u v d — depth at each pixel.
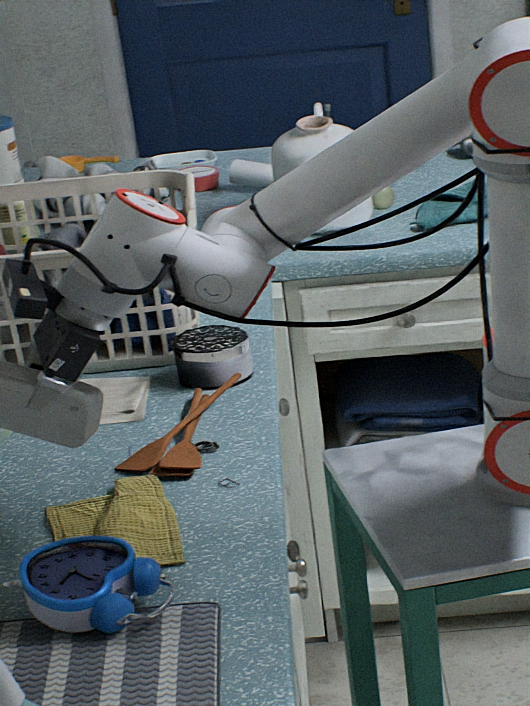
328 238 1.778
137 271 1.715
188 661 1.590
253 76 4.465
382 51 4.445
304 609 2.916
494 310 1.669
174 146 4.553
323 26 4.398
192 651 1.605
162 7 4.366
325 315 2.719
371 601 3.023
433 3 4.359
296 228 1.779
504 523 1.846
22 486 1.988
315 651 3.066
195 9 4.370
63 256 2.193
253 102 4.500
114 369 2.298
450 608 3.128
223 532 1.835
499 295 1.649
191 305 1.733
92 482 1.981
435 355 3.077
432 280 2.695
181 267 1.703
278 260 2.685
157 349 2.356
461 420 2.908
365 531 1.903
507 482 1.718
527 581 1.787
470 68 1.675
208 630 1.637
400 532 1.848
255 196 1.798
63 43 4.395
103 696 1.548
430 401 2.914
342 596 2.141
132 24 4.387
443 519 1.867
